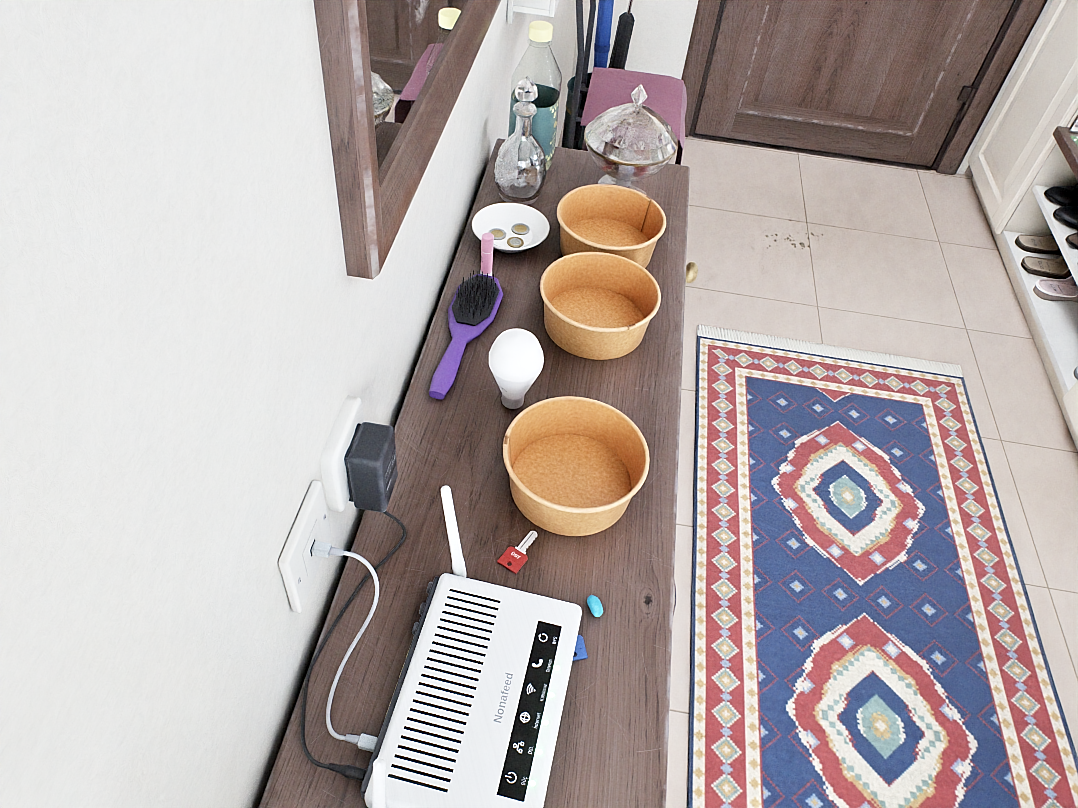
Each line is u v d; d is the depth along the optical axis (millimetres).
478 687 687
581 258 1054
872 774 1612
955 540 2005
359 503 754
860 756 1634
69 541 350
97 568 375
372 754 649
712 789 1570
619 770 679
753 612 1831
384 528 820
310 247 583
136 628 421
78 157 315
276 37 472
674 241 1183
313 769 662
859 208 2982
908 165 3203
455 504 846
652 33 2984
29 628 333
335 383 697
